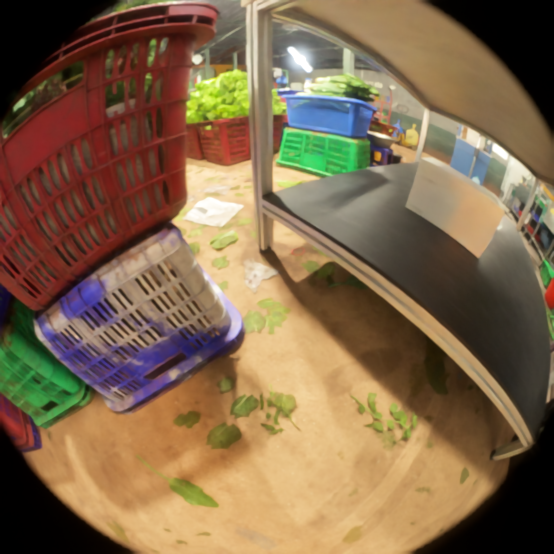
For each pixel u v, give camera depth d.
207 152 1.543
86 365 0.220
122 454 0.229
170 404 0.360
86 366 0.220
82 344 0.205
